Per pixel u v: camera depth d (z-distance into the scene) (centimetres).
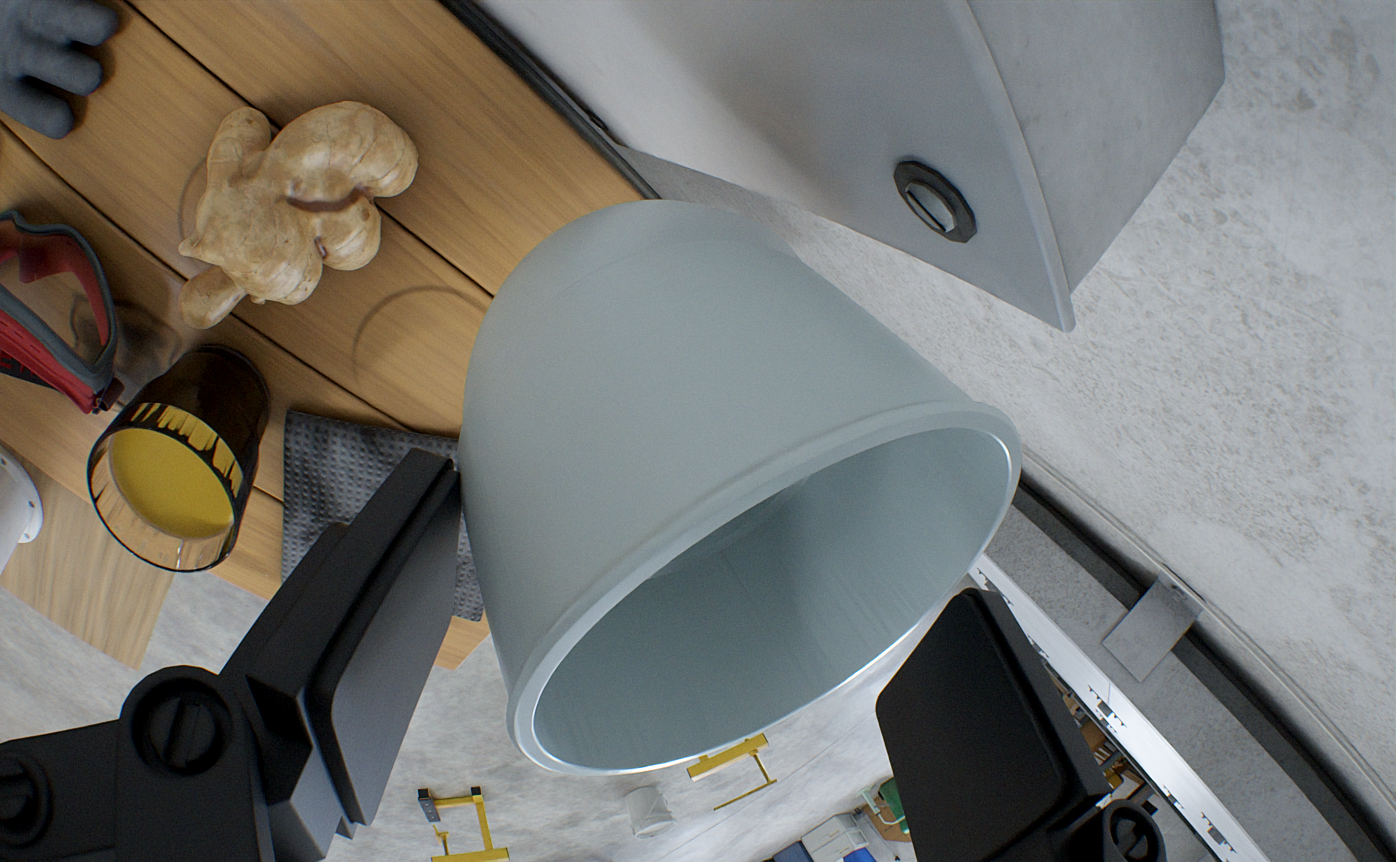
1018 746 5.6
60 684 96.4
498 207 27.6
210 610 118.4
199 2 14.5
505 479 5.2
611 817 286.2
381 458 30.4
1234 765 24.5
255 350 25.0
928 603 8.2
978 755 6.2
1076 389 28.4
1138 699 32.8
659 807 265.3
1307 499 13.9
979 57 5.0
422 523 5.5
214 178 15.0
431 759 191.6
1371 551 10.8
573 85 25.0
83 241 16.1
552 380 5.3
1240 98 7.7
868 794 489.3
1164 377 19.4
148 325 21.0
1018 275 8.3
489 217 27.7
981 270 9.4
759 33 8.2
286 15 17.4
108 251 17.9
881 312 52.1
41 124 11.2
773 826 437.7
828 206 13.3
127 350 20.7
